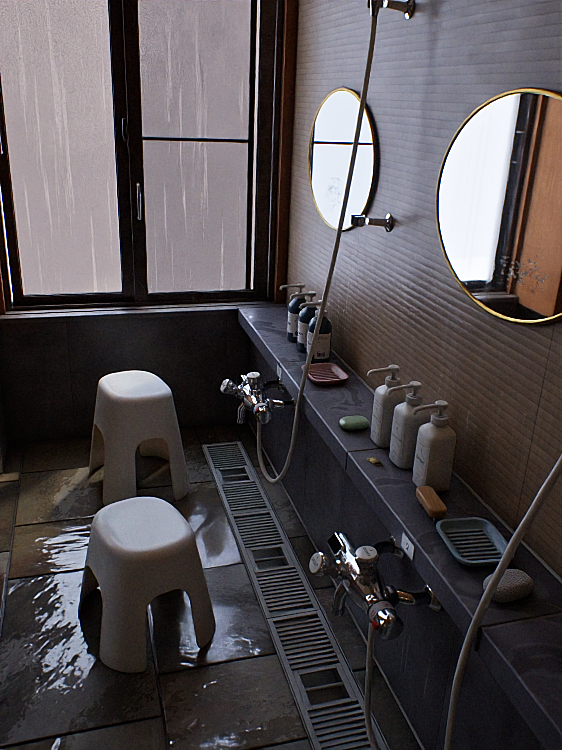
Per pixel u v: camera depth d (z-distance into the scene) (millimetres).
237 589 1915
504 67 1279
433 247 1583
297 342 2262
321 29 2181
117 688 1582
